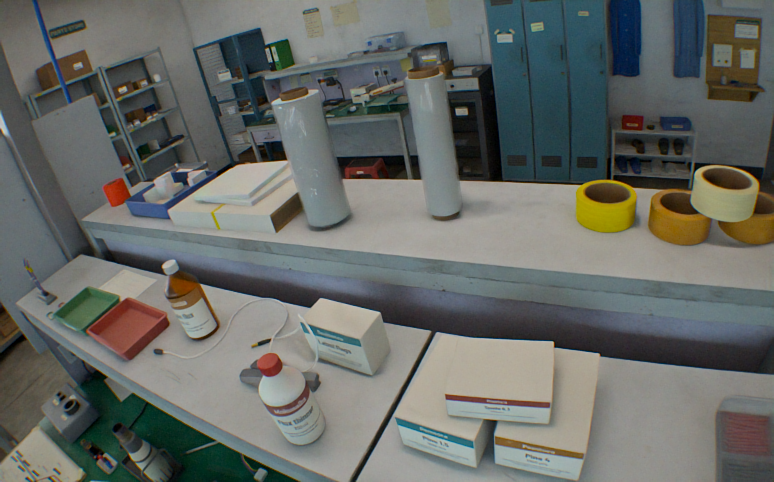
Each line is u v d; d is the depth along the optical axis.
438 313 0.788
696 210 0.600
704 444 0.418
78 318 0.954
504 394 0.440
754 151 2.872
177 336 0.826
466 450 0.467
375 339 0.644
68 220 1.298
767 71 2.500
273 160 4.783
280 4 4.093
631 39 2.877
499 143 3.862
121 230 1.153
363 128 4.548
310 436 0.550
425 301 0.785
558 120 3.157
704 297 0.503
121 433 0.836
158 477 0.910
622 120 3.094
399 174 4.385
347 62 3.868
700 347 0.575
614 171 3.356
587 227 0.663
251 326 0.813
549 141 3.286
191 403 0.658
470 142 3.708
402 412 0.499
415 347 0.686
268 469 0.949
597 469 0.439
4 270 1.144
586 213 0.652
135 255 1.262
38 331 1.175
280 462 0.558
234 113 4.743
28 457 1.016
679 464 0.409
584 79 2.891
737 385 0.468
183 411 0.652
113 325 0.898
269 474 0.936
